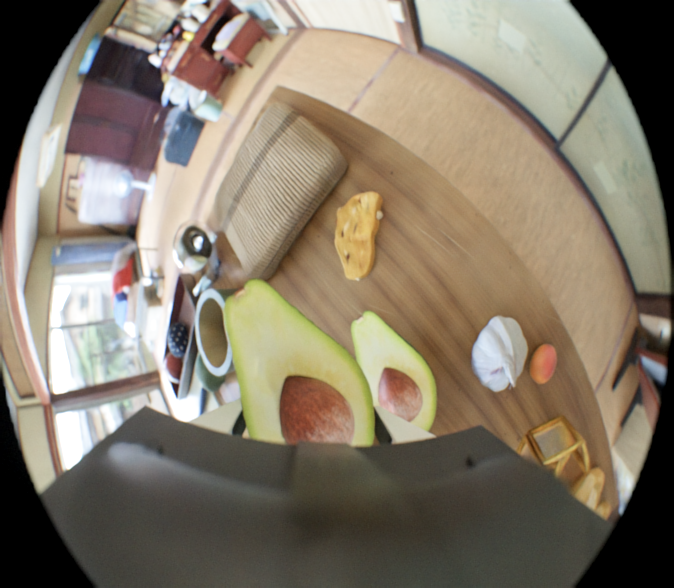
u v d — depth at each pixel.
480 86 0.629
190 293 0.314
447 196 0.174
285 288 0.253
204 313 0.269
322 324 0.233
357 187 0.212
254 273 0.231
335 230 0.224
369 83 0.876
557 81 0.244
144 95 1.440
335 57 0.951
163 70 0.958
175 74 0.973
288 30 1.113
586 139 0.263
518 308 0.147
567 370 0.117
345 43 0.916
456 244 0.173
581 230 0.465
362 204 0.199
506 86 0.519
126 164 1.818
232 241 0.242
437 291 0.182
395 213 0.196
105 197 1.809
